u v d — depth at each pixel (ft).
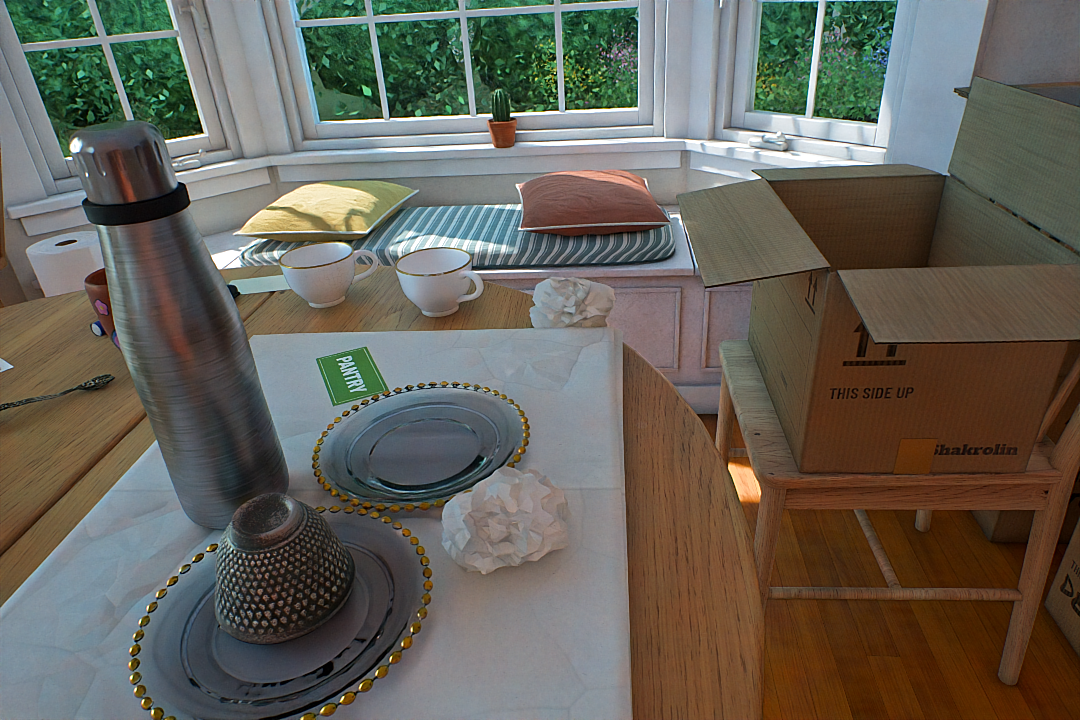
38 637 1.340
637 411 2.024
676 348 6.126
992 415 3.063
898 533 4.964
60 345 2.636
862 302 2.600
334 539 1.353
